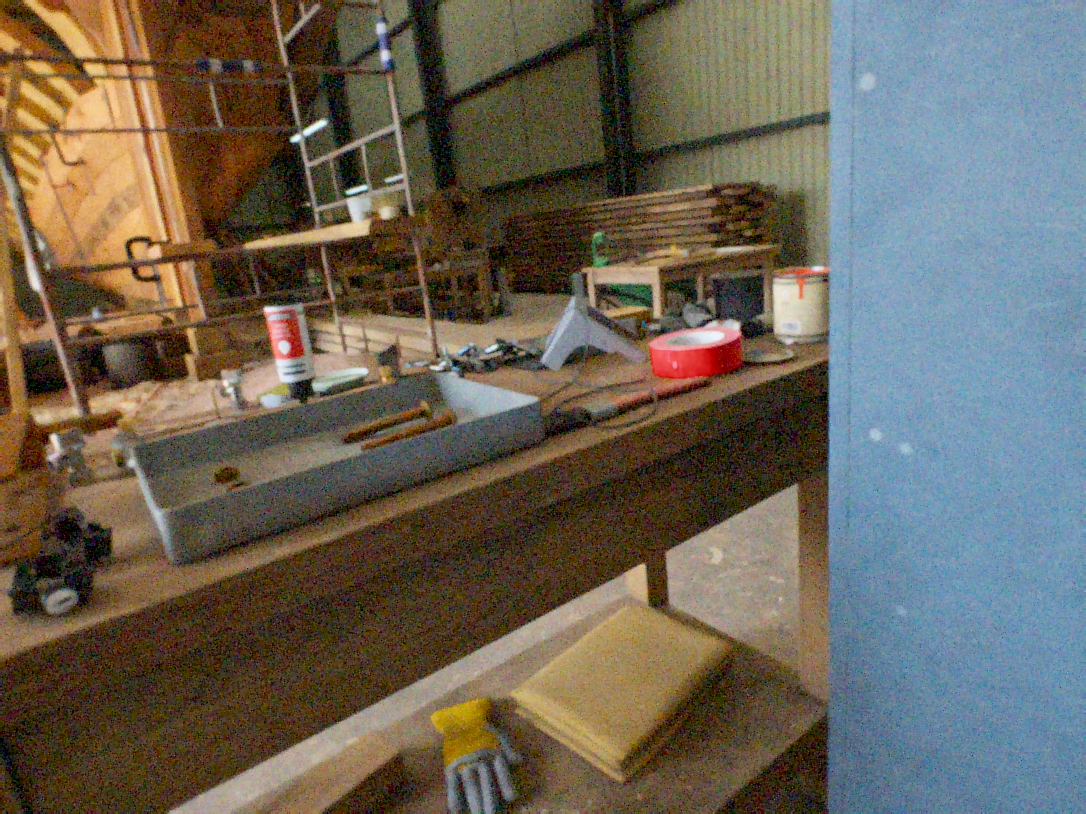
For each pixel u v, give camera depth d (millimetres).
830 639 608
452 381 797
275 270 16146
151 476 662
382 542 522
